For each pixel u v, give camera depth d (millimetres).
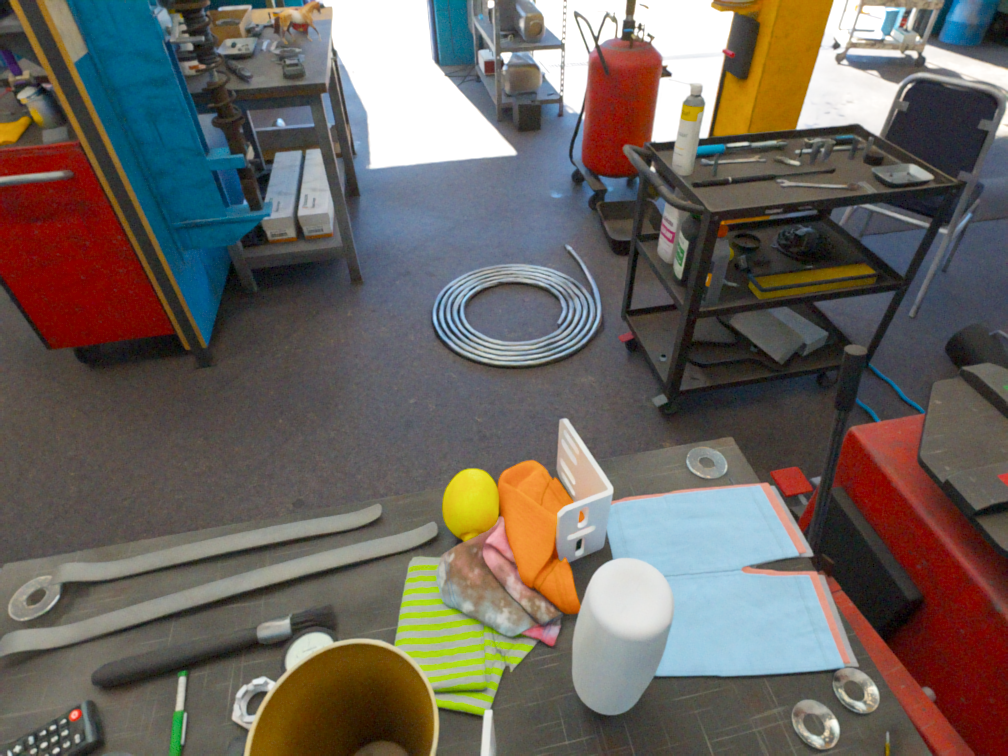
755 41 2438
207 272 2427
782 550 740
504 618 665
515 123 4241
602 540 738
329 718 549
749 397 2213
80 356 2318
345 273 2861
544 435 2084
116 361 2399
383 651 514
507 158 3846
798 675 636
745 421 2124
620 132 3035
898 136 2264
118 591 714
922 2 4939
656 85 2949
